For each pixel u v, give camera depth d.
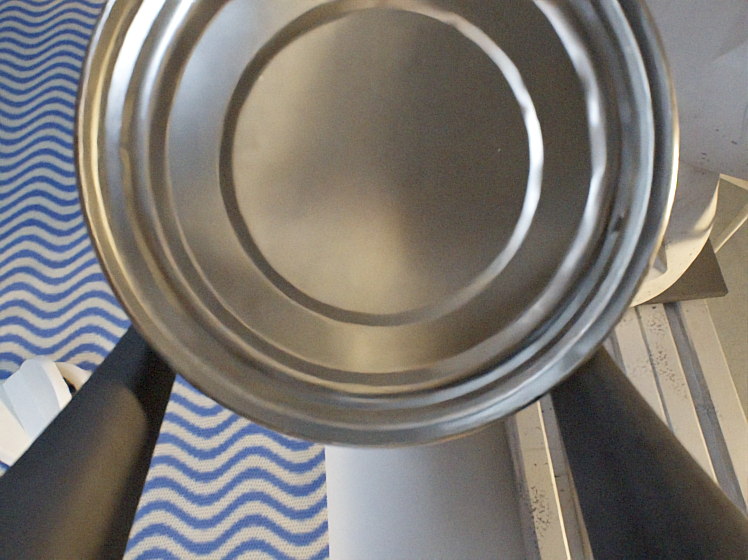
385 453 0.366
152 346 0.078
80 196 0.074
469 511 0.348
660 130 0.080
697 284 0.344
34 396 0.366
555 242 0.084
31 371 0.364
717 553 0.064
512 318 0.085
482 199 0.082
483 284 0.084
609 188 0.082
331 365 0.085
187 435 0.381
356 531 0.349
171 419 0.387
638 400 0.081
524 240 0.083
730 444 0.313
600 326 0.084
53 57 0.534
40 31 0.550
